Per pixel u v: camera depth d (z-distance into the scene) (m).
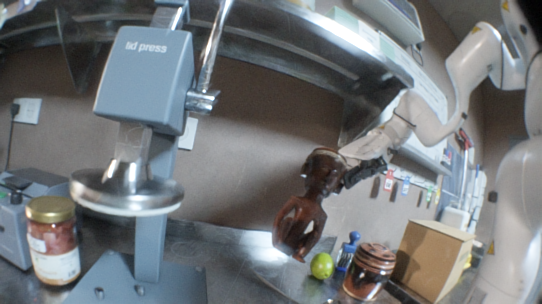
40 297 0.146
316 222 0.307
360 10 0.527
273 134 0.533
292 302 0.300
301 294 0.327
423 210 0.722
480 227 0.903
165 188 0.145
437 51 0.644
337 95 0.550
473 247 0.648
